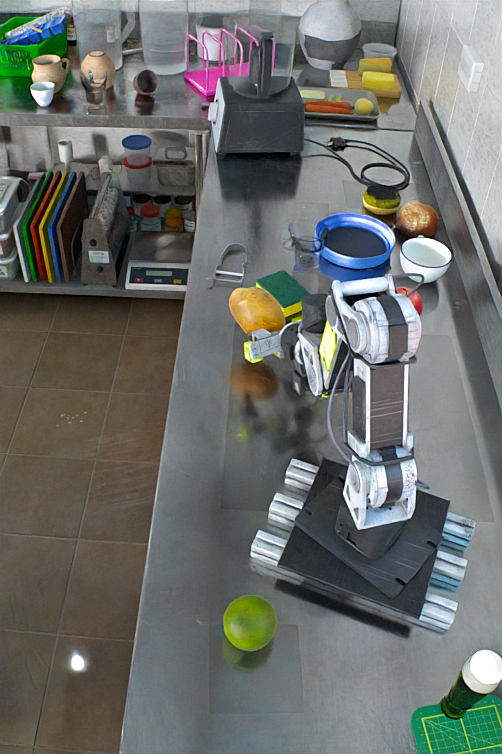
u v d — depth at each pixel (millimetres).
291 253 1513
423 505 1014
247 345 1126
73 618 1832
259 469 1099
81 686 1701
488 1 1423
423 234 1566
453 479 1094
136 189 2688
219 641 896
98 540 2010
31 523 2038
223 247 1521
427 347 1312
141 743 799
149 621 913
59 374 2479
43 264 2483
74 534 2018
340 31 2143
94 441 2269
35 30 2147
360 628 914
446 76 1760
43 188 2520
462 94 1616
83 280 2508
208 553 990
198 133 2052
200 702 838
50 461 2204
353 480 889
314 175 1760
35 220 2366
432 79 1906
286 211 1633
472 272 1396
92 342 2603
